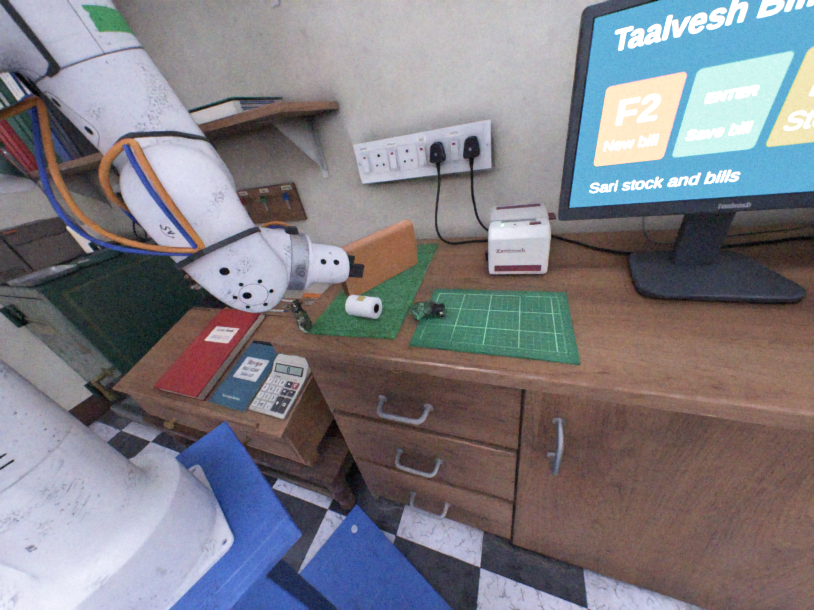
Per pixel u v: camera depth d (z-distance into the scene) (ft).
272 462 2.862
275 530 0.947
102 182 0.707
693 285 1.454
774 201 1.267
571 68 1.824
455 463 2.022
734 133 1.192
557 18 1.725
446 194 2.522
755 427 1.100
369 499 3.145
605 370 1.172
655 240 1.998
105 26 0.651
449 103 2.144
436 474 2.211
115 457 0.798
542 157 2.136
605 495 1.643
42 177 0.740
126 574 0.730
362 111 2.376
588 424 1.382
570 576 2.384
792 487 1.194
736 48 1.070
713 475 1.299
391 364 1.477
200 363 2.975
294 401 2.464
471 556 2.598
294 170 2.894
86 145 2.827
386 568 2.599
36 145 0.731
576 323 1.434
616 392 1.108
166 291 4.028
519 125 2.076
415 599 2.399
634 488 1.527
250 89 2.587
